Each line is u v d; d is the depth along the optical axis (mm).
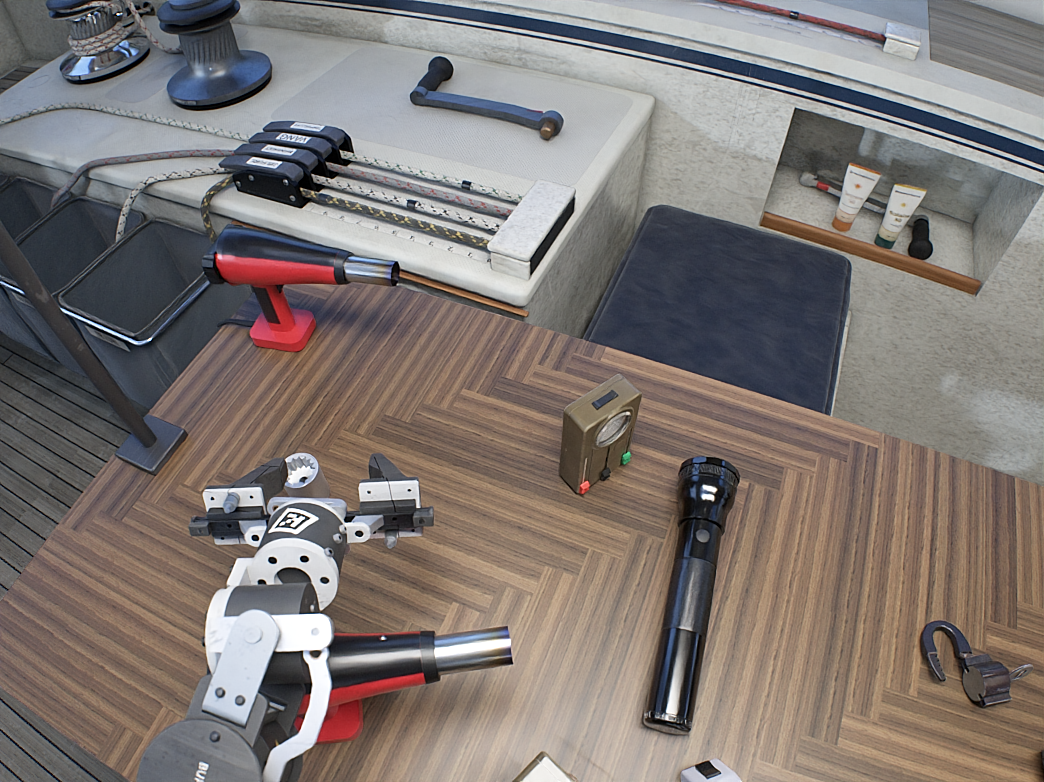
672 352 1024
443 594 603
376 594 603
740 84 1058
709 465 616
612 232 1203
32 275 488
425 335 793
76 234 1173
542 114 1046
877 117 993
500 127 1067
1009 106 873
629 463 686
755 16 1019
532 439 704
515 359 770
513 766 515
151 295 1151
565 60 1161
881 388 1418
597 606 595
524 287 839
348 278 675
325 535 414
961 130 943
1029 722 517
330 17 1287
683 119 1154
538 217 856
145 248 1102
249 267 671
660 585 607
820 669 556
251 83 1138
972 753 506
